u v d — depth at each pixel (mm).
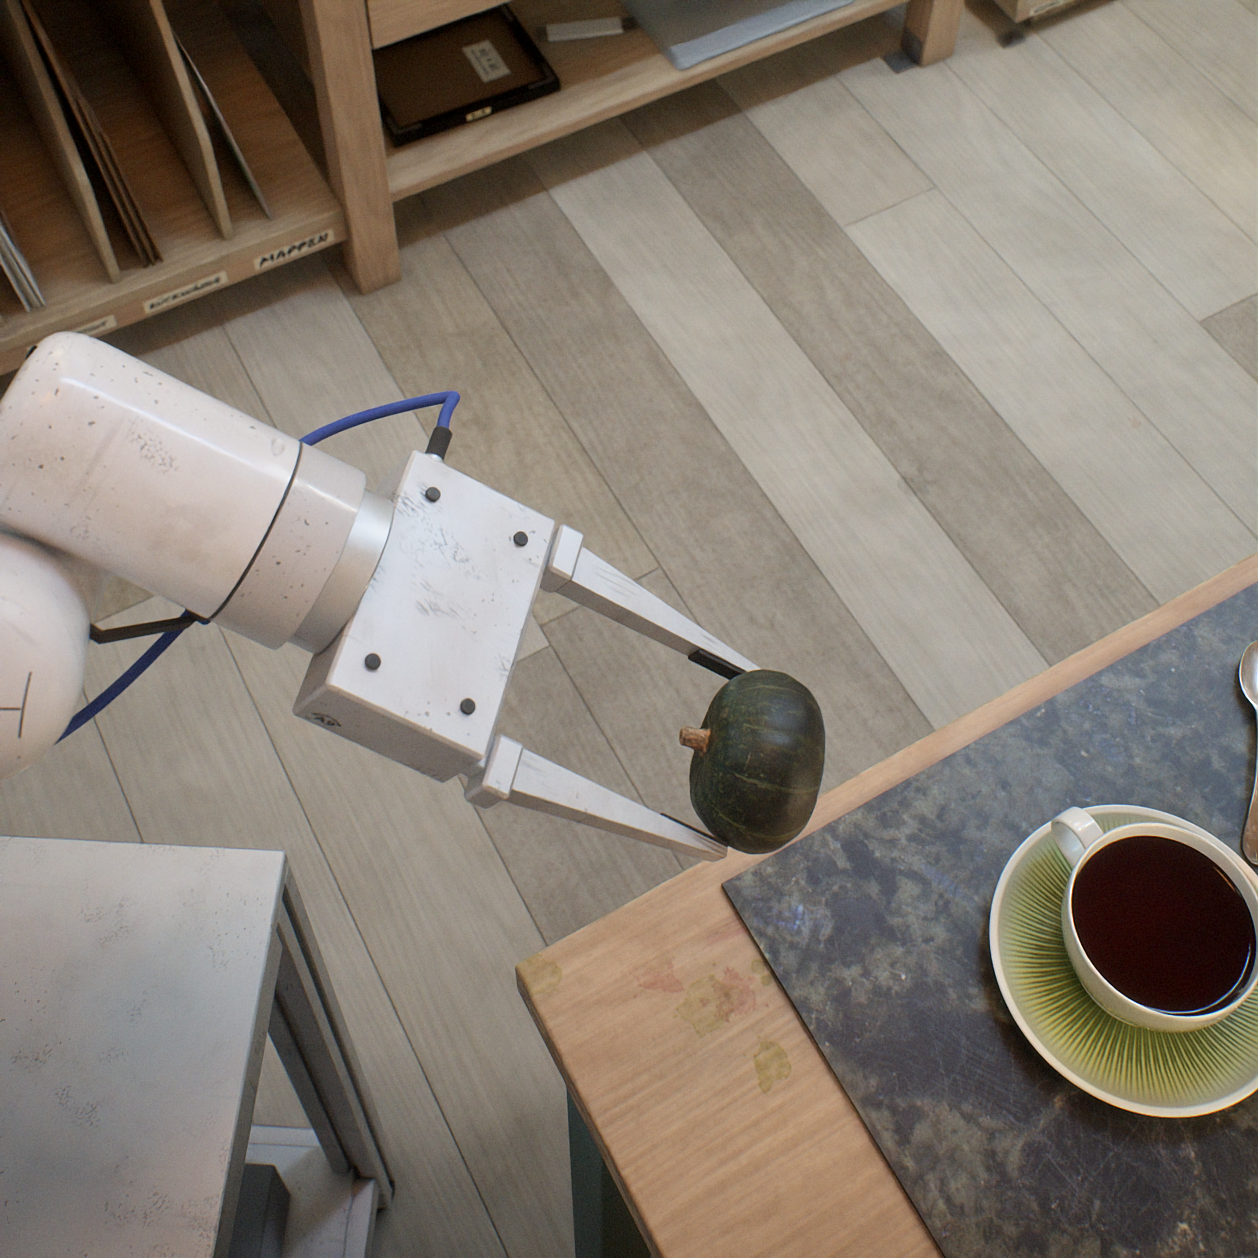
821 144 2580
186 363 2311
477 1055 1758
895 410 2273
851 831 981
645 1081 898
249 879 1077
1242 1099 892
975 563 2128
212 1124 988
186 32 2488
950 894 958
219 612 651
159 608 2078
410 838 1901
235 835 1901
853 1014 917
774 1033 914
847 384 2299
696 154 2565
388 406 750
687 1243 851
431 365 2313
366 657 650
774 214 2490
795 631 2066
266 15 2750
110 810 1918
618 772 1952
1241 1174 870
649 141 2581
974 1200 861
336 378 2297
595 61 2461
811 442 2240
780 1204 862
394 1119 1719
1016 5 2647
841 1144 880
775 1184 868
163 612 2074
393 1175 1661
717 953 940
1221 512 2178
